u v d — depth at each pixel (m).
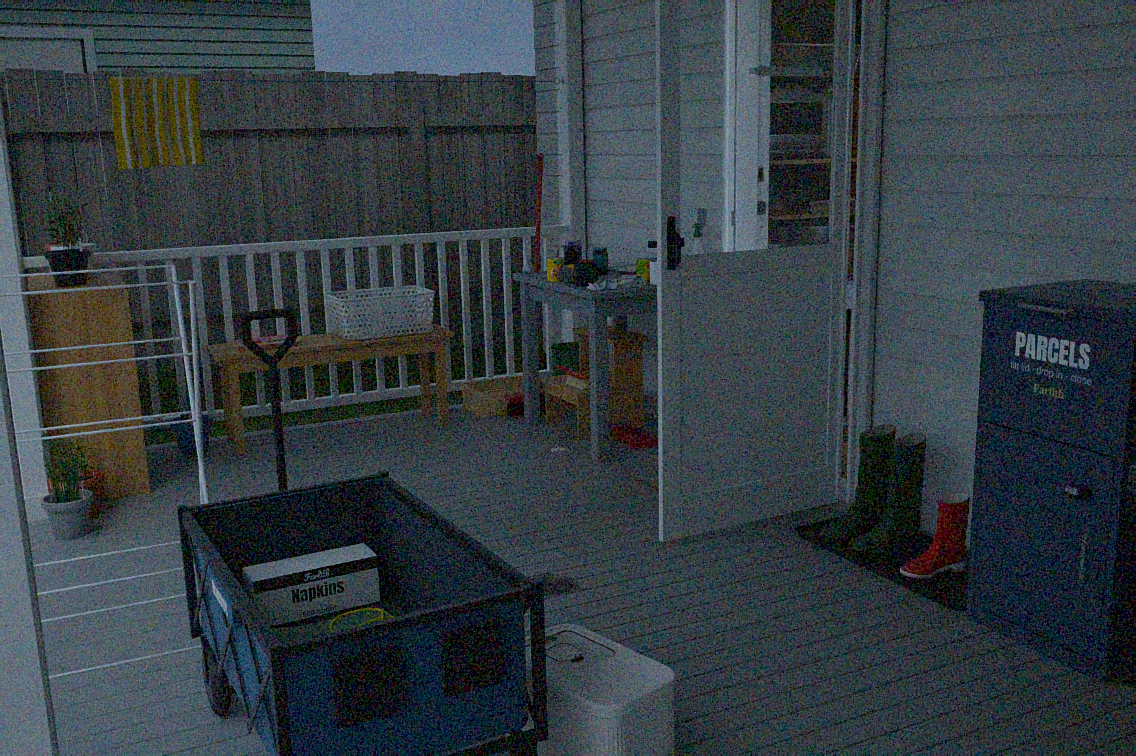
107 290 4.144
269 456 4.837
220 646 2.364
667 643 2.960
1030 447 2.803
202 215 6.499
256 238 6.664
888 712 2.582
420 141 6.925
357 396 5.397
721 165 4.606
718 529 3.812
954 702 2.621
